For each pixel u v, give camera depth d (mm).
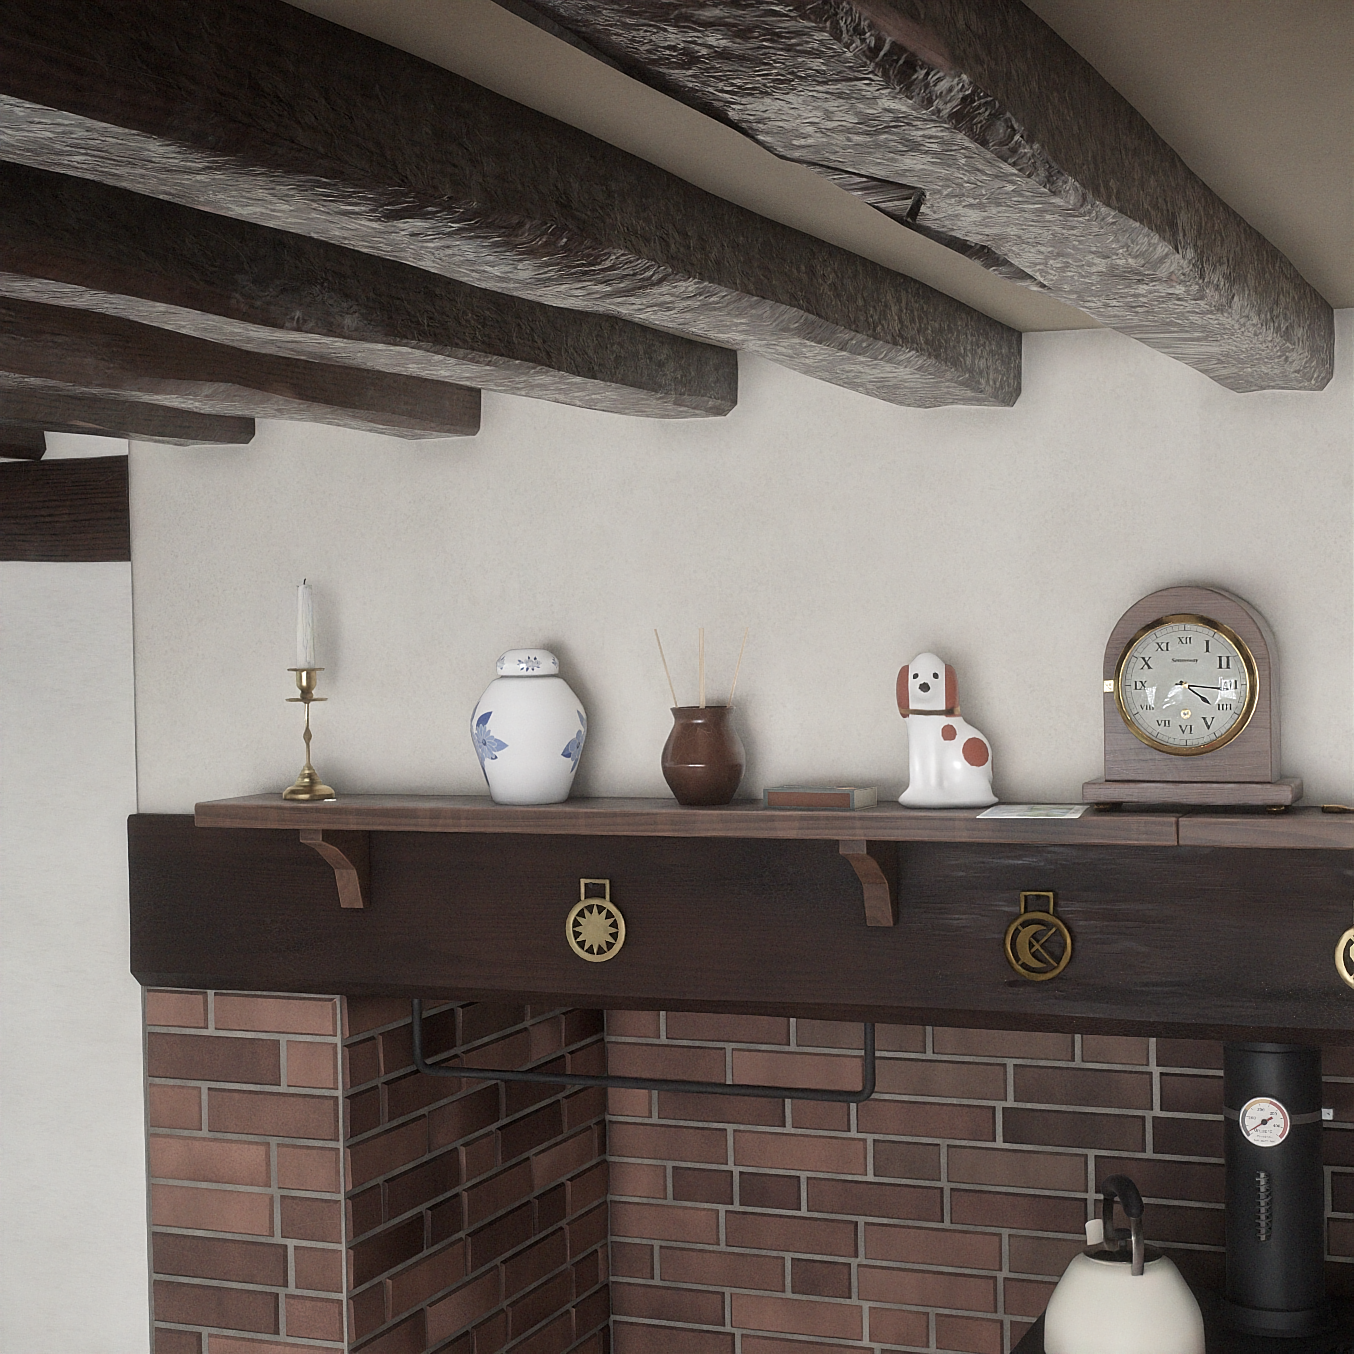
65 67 1030
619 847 2831
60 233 1588
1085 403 2628
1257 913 2543
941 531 2696
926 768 2602
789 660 2771
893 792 2727
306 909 3003
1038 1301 3530
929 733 2598
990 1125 3550
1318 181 1749
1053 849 2627
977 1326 3567
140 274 1669
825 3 923
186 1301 3118
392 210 1355
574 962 2859
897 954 2701
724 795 2704
